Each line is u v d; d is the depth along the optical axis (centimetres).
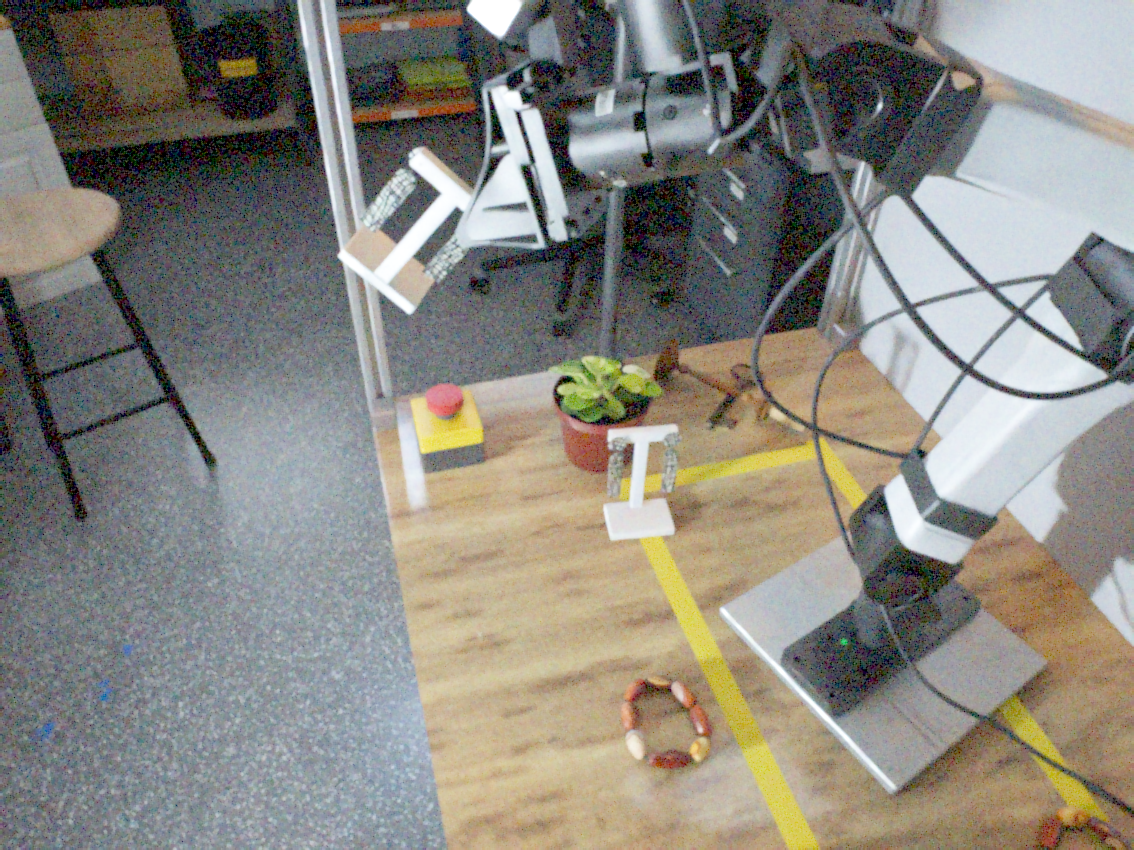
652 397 89.1
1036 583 80.9
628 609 78.0
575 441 89.4
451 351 235.2
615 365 92.3
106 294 255.5
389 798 138.4
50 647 159.1
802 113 41.4
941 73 40.4
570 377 93.0
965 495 59.7
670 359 101.1
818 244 186.5
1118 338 48.8
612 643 75.1
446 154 339.0
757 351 54.8
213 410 214.0
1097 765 66.6
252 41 301.2
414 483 90.2
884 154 43.2
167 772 140.8
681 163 45.5
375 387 96.1
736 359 108.4
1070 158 43.5
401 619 166.0
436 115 371.7
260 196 308.0
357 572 174.8
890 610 66.1
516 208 51.0
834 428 98.3
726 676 72.7
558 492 89.5
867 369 107.2
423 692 71.1
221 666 156.9
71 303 251.4
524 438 96.1
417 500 88.3
